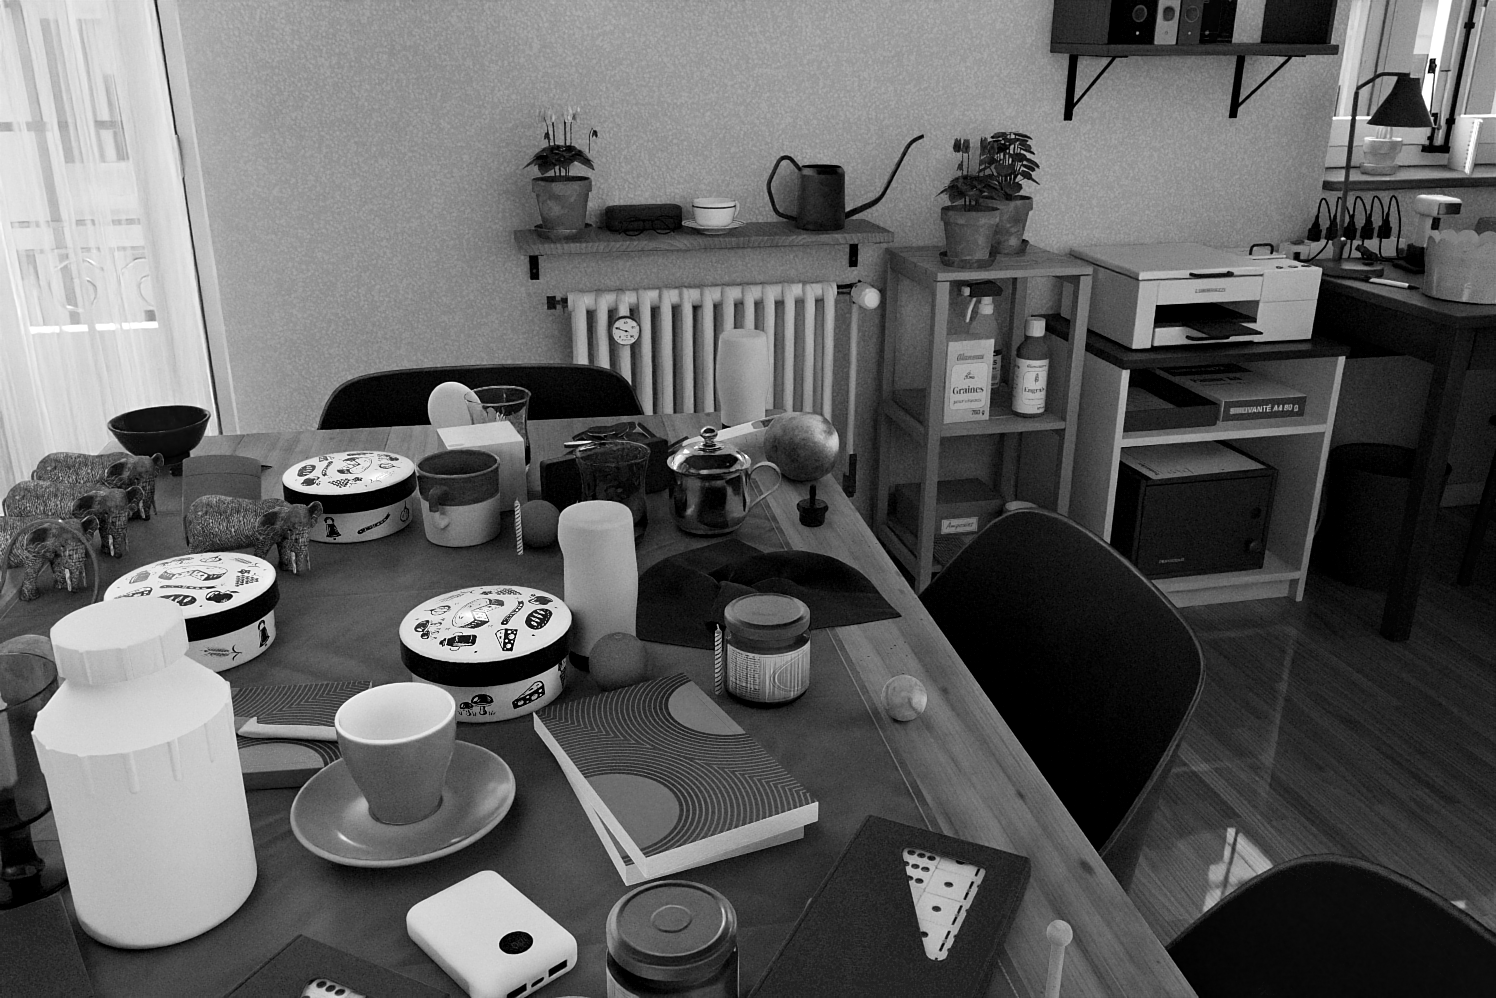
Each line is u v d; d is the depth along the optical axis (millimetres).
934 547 2900
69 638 699
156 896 730
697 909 671
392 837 831
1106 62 2883
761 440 1586
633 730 922
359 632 1136
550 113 2505
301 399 2733
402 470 1361
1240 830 2126
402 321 2724
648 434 1637
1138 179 3001
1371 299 2711
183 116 2761
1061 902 792
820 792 902
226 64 2474
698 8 2639
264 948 749
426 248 2683
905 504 3002
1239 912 828
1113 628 1203
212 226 2571
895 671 1074
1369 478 2933
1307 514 2902
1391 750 2362
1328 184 3107
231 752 755
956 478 3172
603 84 2649
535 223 2716
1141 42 2613
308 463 1377
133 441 1519
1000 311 3039
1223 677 2624
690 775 867
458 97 2593
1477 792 2233
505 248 2720
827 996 685
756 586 1195
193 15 2432
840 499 1461
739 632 992
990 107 2857
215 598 1054
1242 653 2724
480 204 2677
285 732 935
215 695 742
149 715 706
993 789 909
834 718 998
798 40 2709
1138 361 2638
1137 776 1114
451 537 1314
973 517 2968
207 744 728
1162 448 3001
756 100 2732
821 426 1484
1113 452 2711
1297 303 2752
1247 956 828
